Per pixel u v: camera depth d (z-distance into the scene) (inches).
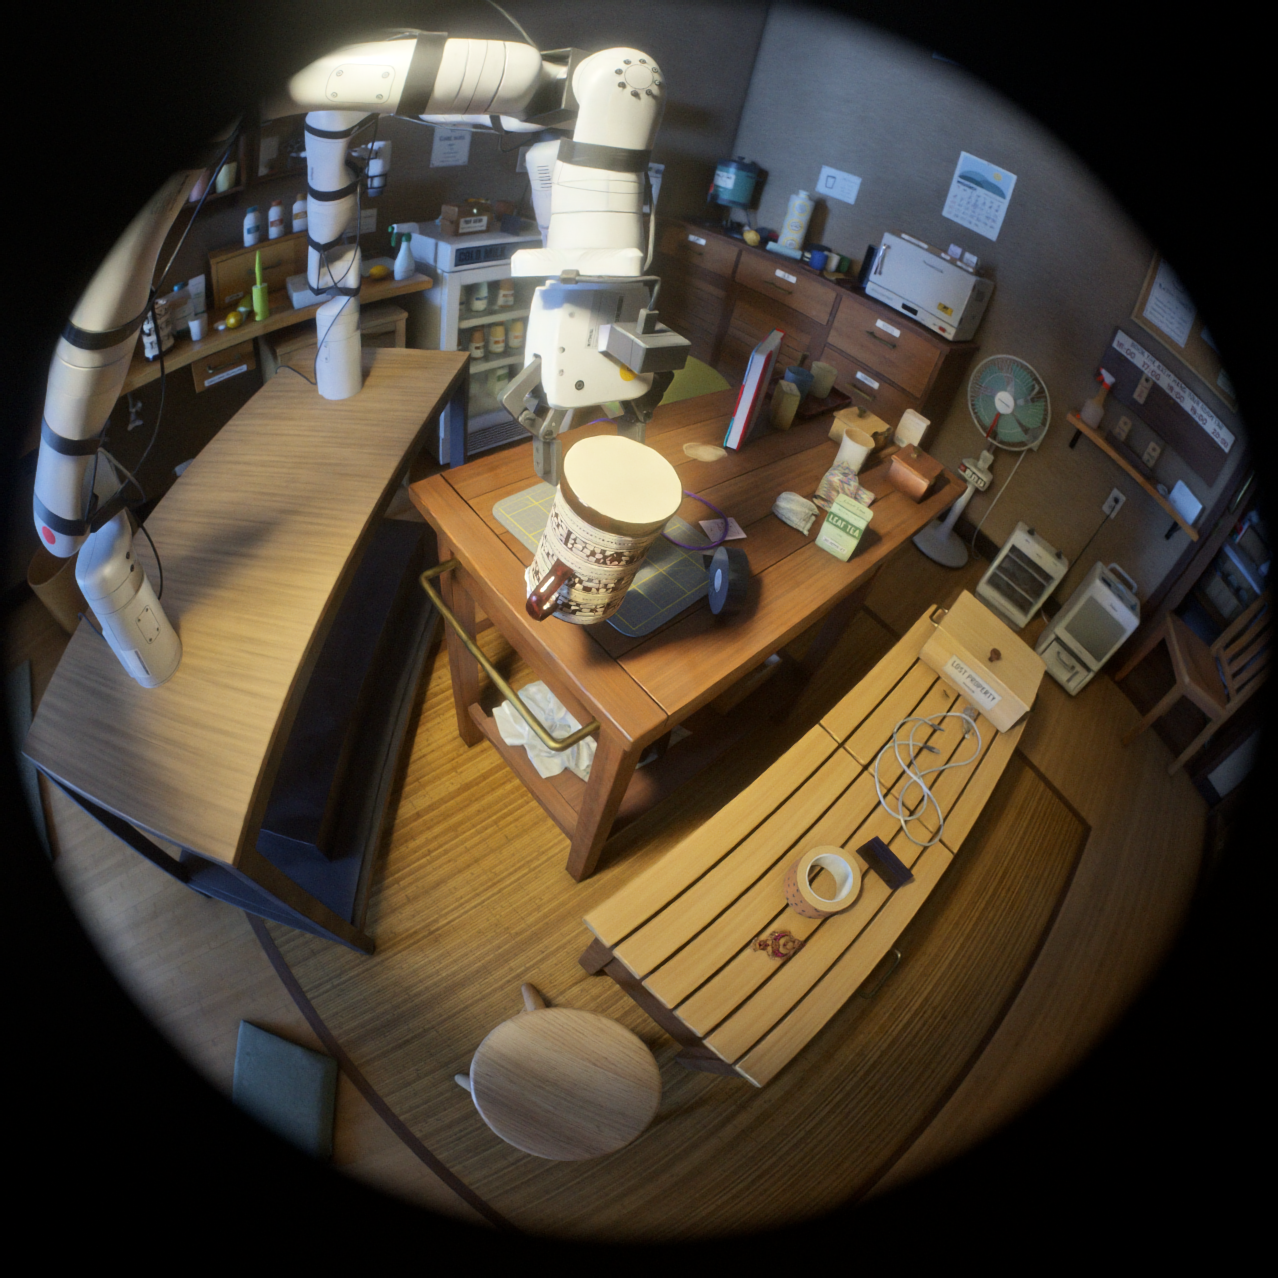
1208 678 56.11
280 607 26.62
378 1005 34.70
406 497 74.22
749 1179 27.81
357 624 47.57
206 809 18.75
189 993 28.64
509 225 58.93
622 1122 20.82
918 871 33.43
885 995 41.30
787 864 32.98
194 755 20.14
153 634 20.26
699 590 30.20
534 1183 25.97
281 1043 28.48
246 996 31.00
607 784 30.90
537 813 49.75
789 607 30.74
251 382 63.82
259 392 40.22
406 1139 26.52
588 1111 21.12
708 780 54.99
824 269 78.91
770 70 68.99
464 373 48.53
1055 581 70.50
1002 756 41.06
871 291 72.08
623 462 18.50
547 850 47.58
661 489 18.38
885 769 38.75
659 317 104.49
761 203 90.39
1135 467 57.88
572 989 39.45
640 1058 23.73
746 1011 26.26
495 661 59.78
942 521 95.36
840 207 79.61
